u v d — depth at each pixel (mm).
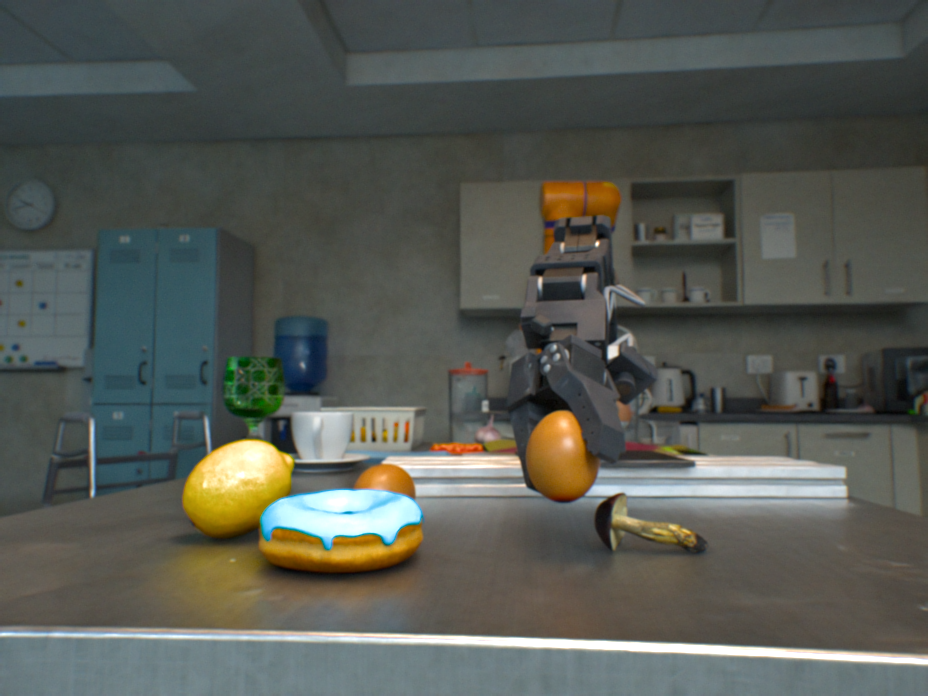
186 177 3929
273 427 3502
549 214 2513
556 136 3753
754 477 690
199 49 2939
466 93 3333
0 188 4026
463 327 3719
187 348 3379
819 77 3199
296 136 3870
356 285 3791
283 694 281
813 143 3625
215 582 362
